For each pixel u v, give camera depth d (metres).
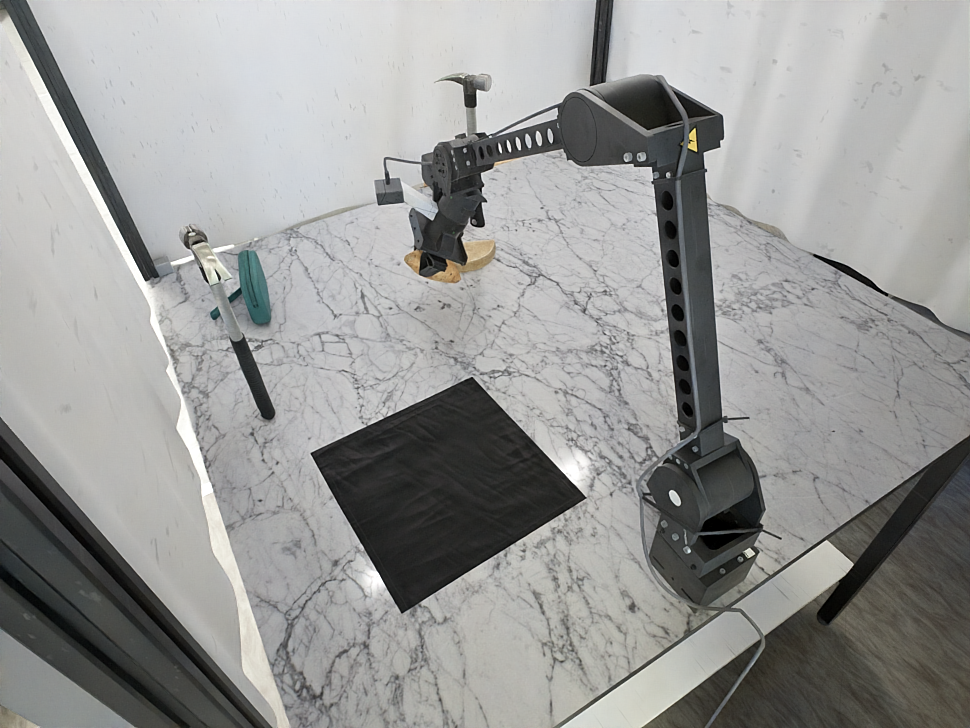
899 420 0.923
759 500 0.663
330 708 0.666
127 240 1.200
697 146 0.528
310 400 1.002
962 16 0.899
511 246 1.307
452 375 1.031
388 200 0.966
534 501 0.845
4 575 0.185
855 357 1.024
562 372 1.026
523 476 0.876
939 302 1.082
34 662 0.233
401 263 1.277
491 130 1.540
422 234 1.032
